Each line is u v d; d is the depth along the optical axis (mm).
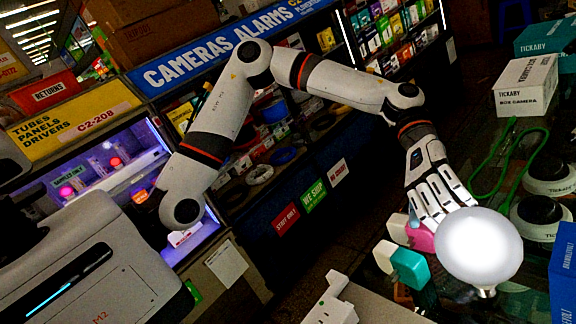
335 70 587
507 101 718
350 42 1983
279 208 1737
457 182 427
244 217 1569
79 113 1147
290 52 611
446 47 2716
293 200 1798
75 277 466
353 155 2081
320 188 1930
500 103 730
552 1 3312
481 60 3459
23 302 431
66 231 471
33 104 1203
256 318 1727
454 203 428
